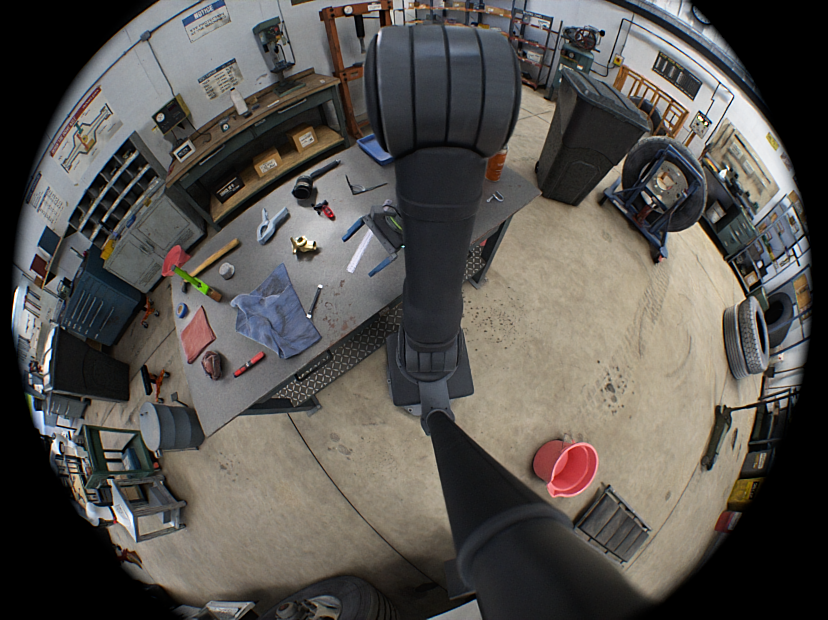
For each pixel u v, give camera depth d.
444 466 0.164
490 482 0.097
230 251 0.801
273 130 2.057
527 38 2.738
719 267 1.594
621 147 1.103
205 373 0.552
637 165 1.489
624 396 1.216
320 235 0.797
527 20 2.183
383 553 0.902
